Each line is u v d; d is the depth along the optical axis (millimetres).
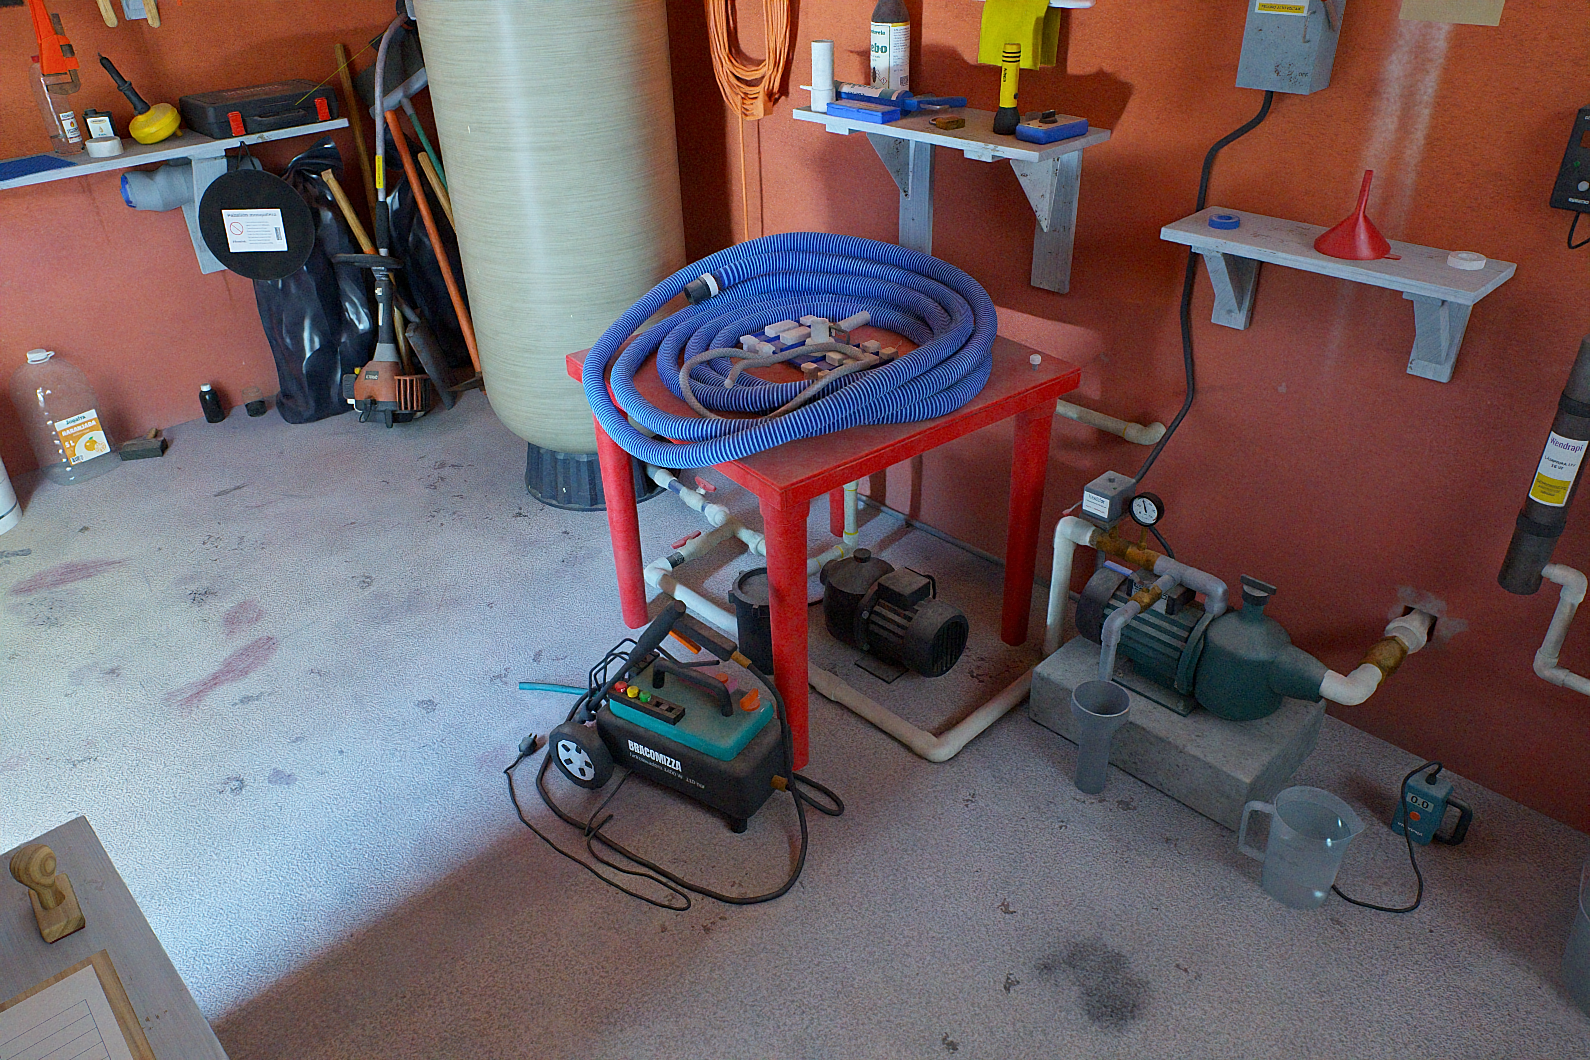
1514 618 2081
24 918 945
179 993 878
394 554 3123
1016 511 2499
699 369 2261
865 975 1921
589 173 2745
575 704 2521
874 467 2054
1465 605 2138
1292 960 1921
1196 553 2532
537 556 3091
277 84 3642
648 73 2751
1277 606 2434
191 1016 860
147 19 3402
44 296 3473
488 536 3189
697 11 3020
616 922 2032
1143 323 2405
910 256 2507
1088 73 2277
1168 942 1959
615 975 1936
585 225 2802
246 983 1945
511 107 2645
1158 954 1939
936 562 3005
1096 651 2433
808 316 2491
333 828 2249
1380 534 2205
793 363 2334
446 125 2768
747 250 2596
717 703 2209
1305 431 2236
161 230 3633
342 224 3631
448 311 4097
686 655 2694
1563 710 2081
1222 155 2144
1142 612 2122
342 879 2137
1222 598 2155
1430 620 2212
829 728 2457
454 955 1982
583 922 2034
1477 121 1822
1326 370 2158
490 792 2322
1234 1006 1849
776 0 2726
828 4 2690
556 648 2733
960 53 2477
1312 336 2152
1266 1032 1808
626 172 2794
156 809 2310
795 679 2219
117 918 943
